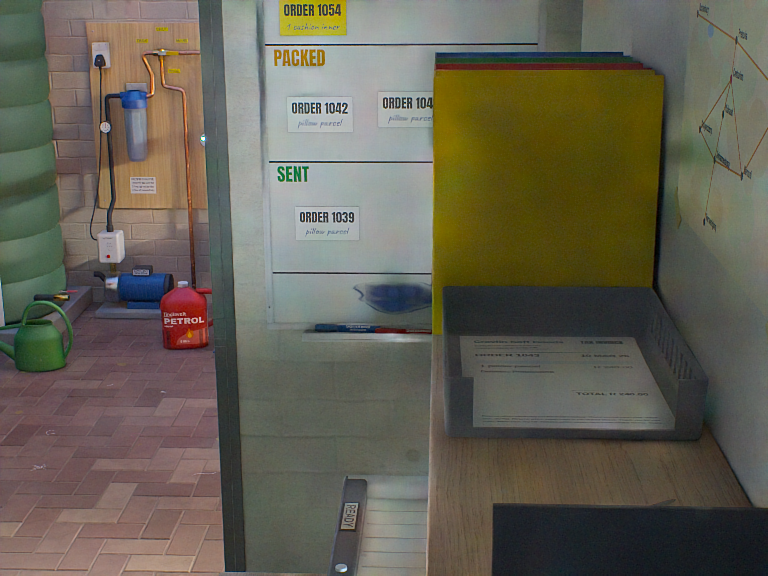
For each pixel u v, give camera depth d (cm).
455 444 115.5
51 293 566.1
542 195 143.5
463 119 141.1
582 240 145.0
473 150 142.1
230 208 242.9
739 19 108.1
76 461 427.1
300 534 262.5
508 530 67.8
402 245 242.4
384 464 257.0
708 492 105.1
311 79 234.1
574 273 146.2
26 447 439.6
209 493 401.5
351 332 245.7
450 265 145.9
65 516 385.8
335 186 239.7
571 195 143.5
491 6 228.7
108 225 588.8
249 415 255.4
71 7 580.8
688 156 129.8
